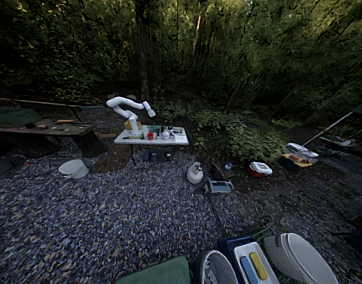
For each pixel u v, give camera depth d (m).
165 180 1.505
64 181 1.241
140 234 0.942
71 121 1.437
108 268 0.754
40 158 1.459
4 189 1.067
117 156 1.756
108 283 0.695
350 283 0.903
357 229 1.294
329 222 1.372
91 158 1.628
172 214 1.136
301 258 0.734
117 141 1.163
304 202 1.601
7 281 0.643
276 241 0.769
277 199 1.562
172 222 1.069
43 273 0.688
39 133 1.152
